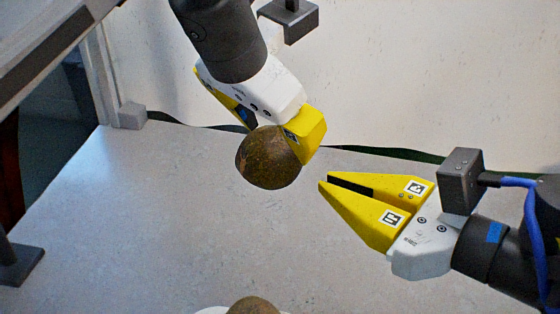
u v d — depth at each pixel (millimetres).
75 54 1599
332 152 910
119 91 926
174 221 777
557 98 788
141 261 720
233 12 373
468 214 413
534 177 1321
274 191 831
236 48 397
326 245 748
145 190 826
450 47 780
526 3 706
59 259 721
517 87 779
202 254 731
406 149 1321
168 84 928
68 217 780
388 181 508
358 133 912
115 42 897
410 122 888
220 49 394
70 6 263
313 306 671
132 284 691
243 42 397
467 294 693
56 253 728
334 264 723
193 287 689
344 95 861
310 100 869
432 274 445
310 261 726
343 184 526
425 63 810
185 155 895
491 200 829
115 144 913
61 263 716
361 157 902
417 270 438
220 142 924
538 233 377
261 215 790
